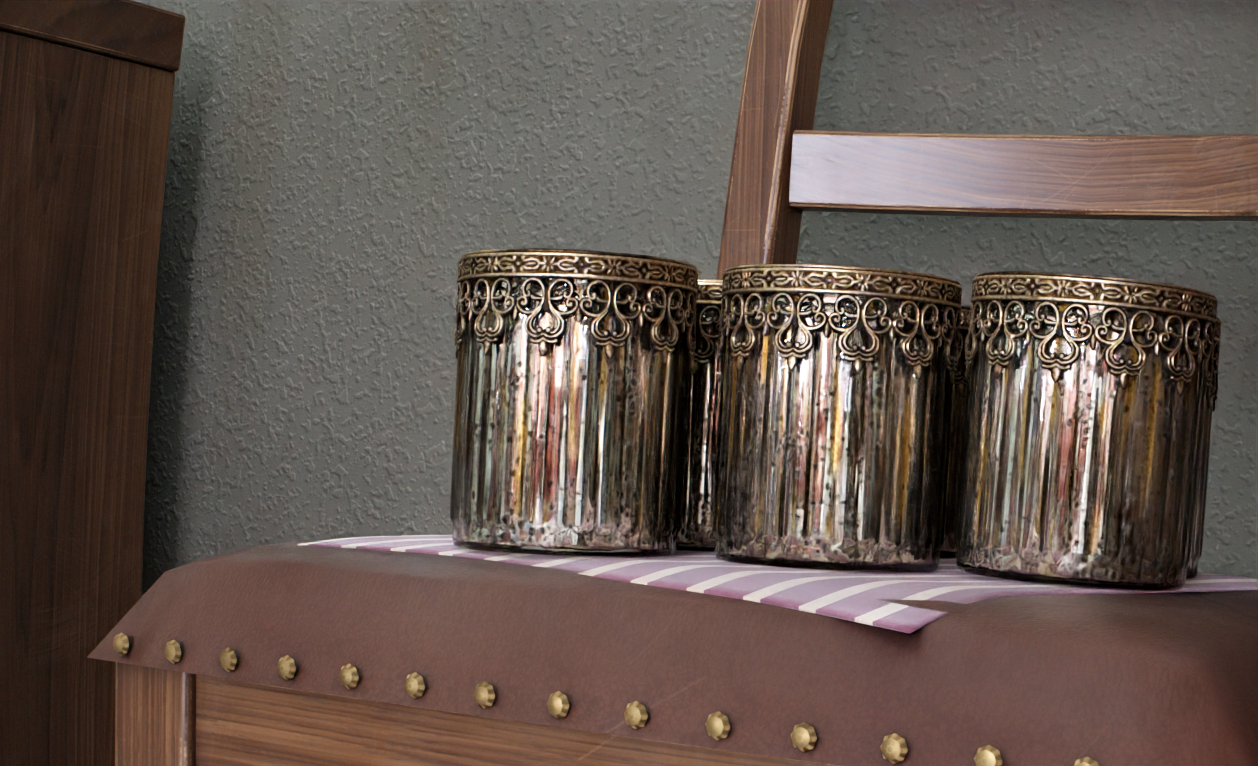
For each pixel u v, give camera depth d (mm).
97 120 1084
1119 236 1039
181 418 1229
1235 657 559
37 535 1080
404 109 1162
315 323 1192
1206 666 534
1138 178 933
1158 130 1029
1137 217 941
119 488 1148
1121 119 1034
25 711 1082
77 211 1079
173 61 1137
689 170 1109
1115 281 624
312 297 1191
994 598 583
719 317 712
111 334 1124
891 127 1072
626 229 1123
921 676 547
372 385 1182
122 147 1110
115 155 1105
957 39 1057
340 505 1195
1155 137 929
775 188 967
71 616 1116
